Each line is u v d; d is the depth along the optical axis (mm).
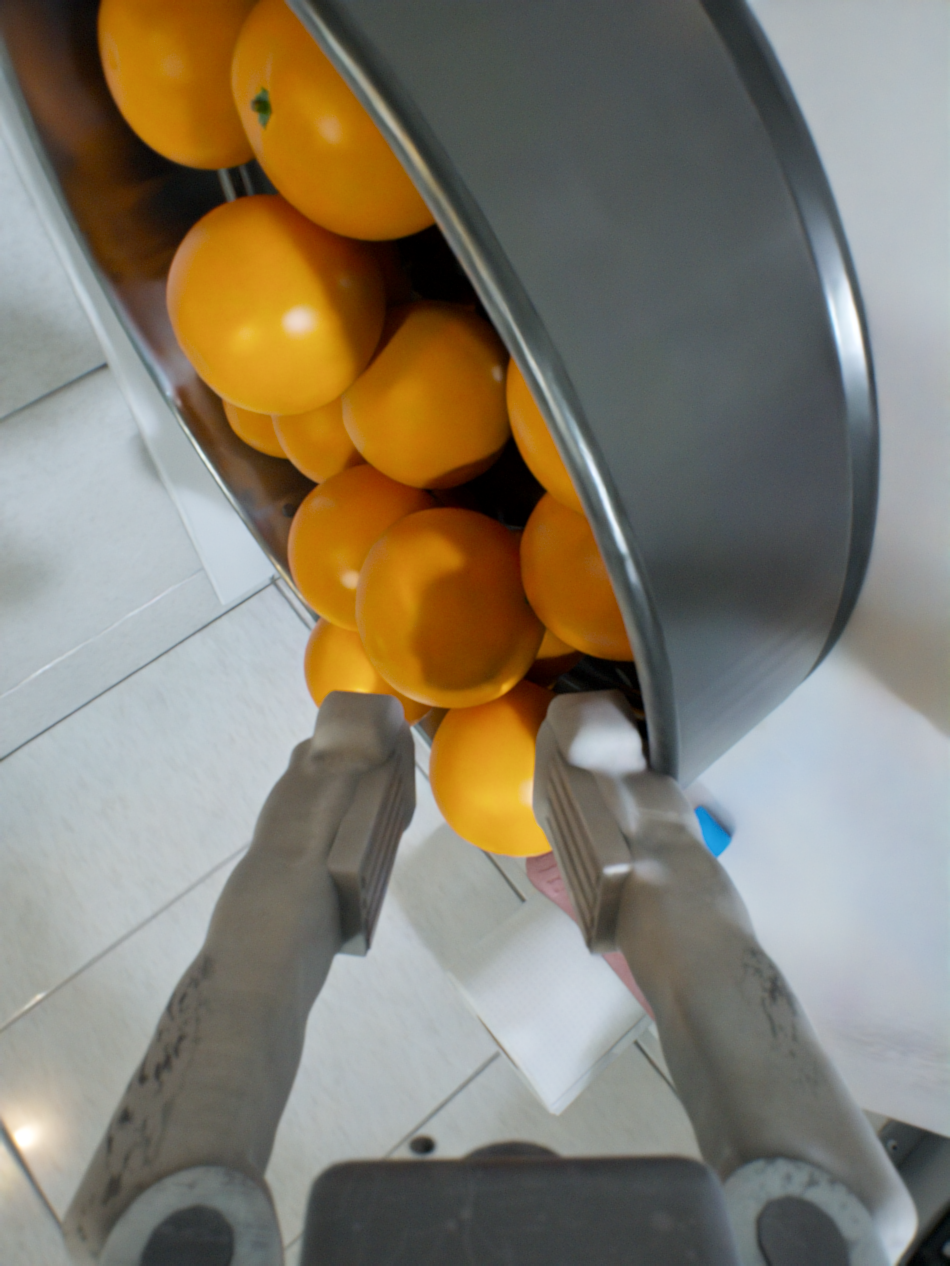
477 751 228
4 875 680
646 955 131
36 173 323
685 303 124
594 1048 530
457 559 201
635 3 120
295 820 144
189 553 648
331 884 134
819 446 144
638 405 123
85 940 670
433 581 199
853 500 161
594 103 117
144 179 291
